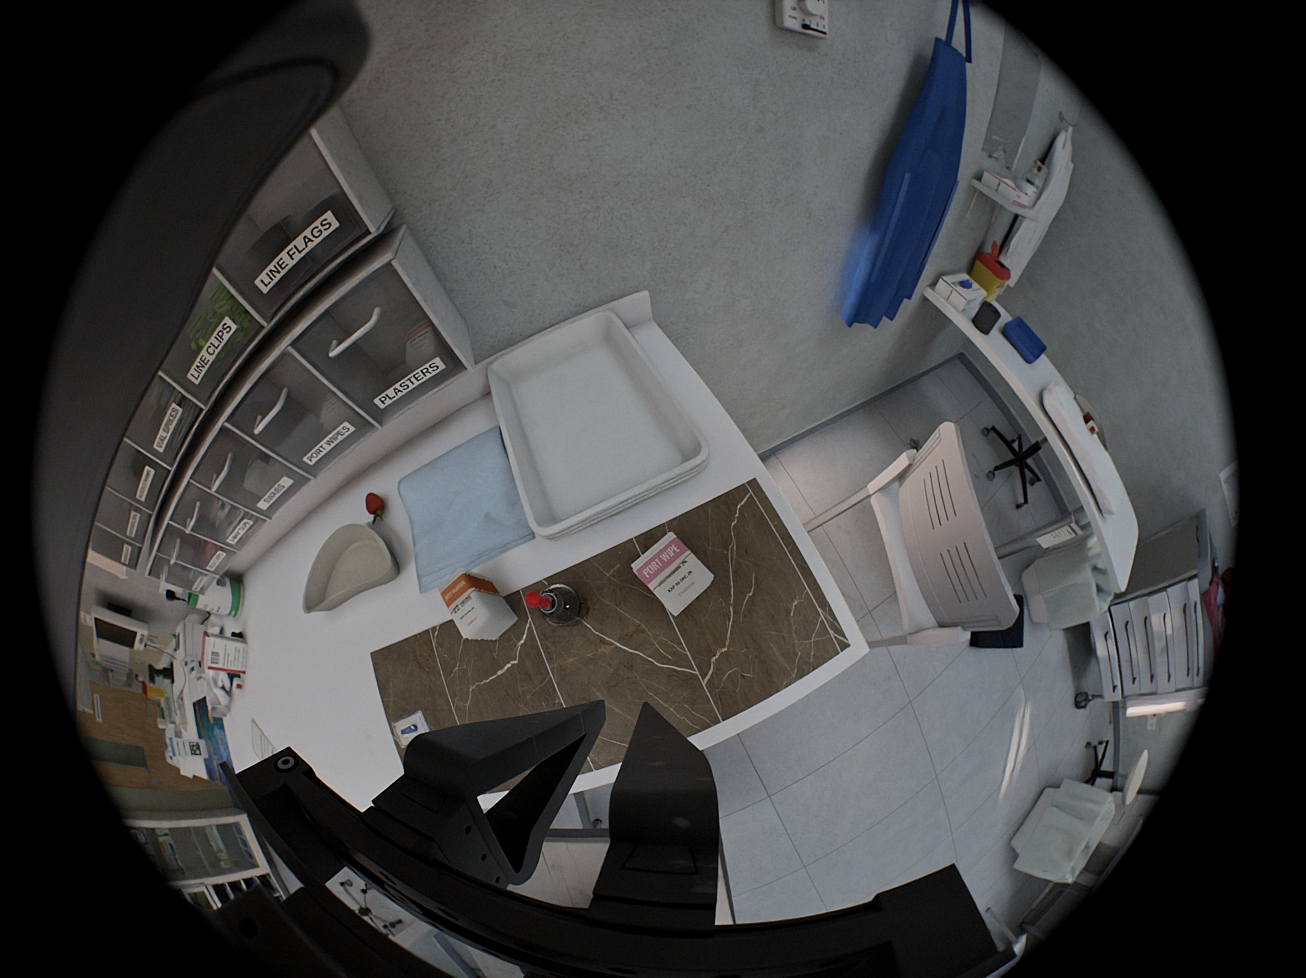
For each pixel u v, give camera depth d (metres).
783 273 0.554
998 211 0.412
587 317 0.474
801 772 0.887
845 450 1.344
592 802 0.947
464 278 0.355
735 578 0.363
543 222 0.335
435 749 0.054
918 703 0.884
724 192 0.369
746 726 0.300
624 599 0.372
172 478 0.222
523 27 0.095
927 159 0.258
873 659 1.003
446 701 0.346
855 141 0.286
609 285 0.464
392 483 0.493
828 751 0.900
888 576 1.111
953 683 0.869
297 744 0.320
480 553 0.415
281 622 0.424
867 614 1.075
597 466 0.418
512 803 0.070
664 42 0.143
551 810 0.072
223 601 0.396
